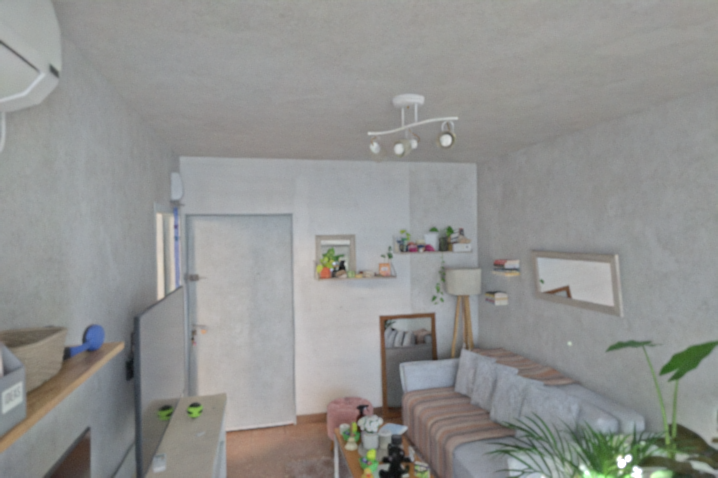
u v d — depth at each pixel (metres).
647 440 2.185
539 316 3.773
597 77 2.158
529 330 3.913
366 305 4.526
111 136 2.133
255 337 4.280
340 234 4.435
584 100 2.534
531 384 3.066
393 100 2.429
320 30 1.614
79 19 1.516
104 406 1.974
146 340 1.863
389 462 2.681
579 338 3.315
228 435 4.159
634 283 2.830
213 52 1.795
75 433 1.657
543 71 2.063
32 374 0.968
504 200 4.264
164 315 2.240
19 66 0.947
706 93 2.371
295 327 4.367
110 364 2.062
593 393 3.044
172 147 3.695
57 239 1.528
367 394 4.536
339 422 3.621
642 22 1.597
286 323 4.345
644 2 1.458
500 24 1.590
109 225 2.078
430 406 3.630
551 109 2.709
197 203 4.153
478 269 4.350
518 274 4.008
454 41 1.723
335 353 4.458
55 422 1.494
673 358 2.280
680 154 2.517
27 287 1.323
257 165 4.272
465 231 4.764
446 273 4.436
